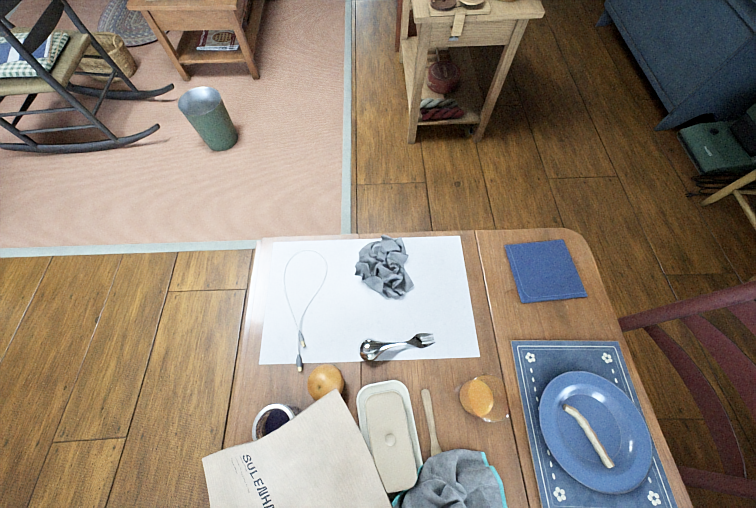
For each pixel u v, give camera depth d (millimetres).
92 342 1415
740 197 1526
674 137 1907
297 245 772
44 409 1302
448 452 572
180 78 2186
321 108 2043
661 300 1473
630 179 1777
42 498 1178
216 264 1574
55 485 1193
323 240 779
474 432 597
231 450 524
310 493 513
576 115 2000
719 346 705
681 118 1854
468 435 595
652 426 601
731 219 1657
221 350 1393
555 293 710
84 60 2018
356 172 1832
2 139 1942
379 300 710
